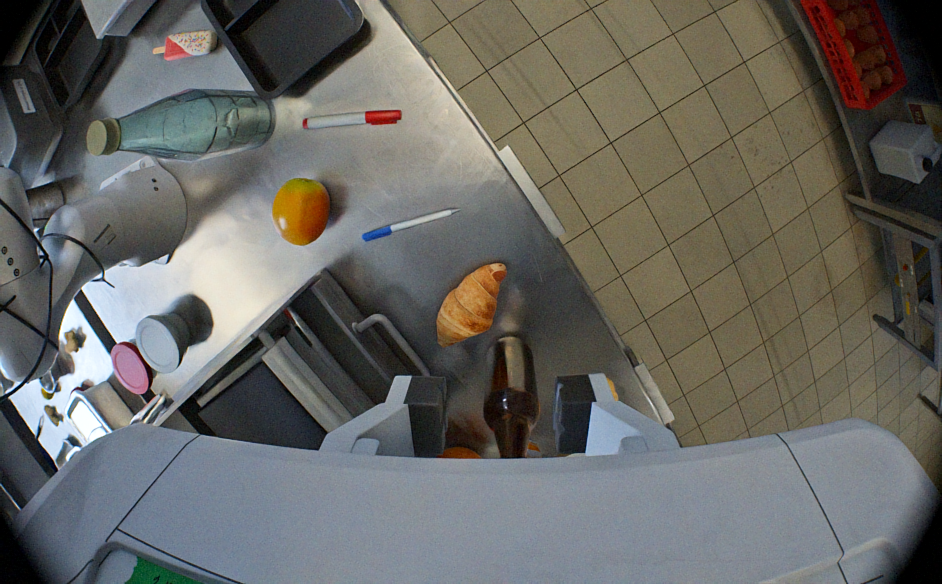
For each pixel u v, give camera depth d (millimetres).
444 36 1278
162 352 648
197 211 626
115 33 477
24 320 314
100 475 69
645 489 73
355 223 622
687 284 1515
